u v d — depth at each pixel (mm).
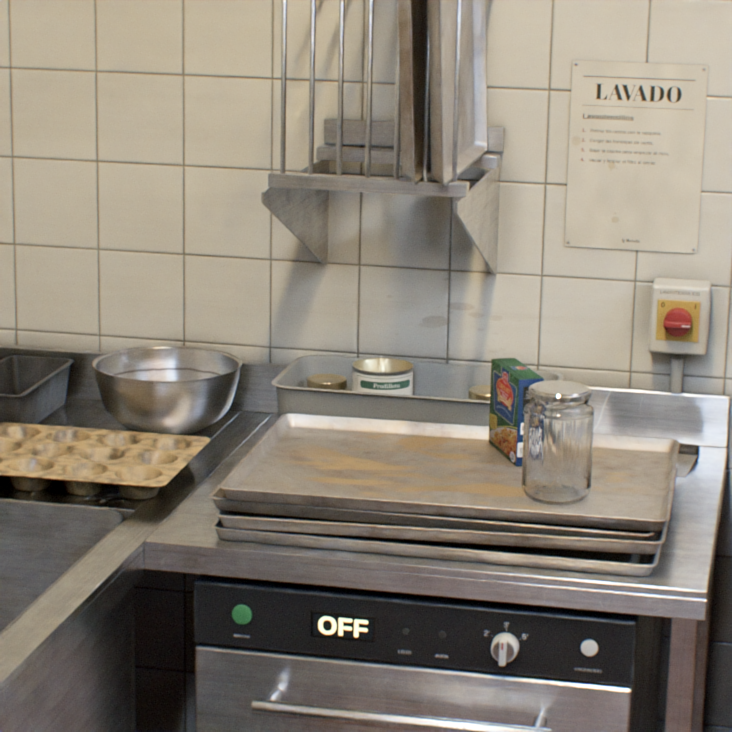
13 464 2939
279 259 3306
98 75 3297
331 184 2877
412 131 2784
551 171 3176
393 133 3203
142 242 3347
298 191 3052
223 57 3245
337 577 2654
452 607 2643
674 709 2610
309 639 2696
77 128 3325
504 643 2603
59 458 2960
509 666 2645
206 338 3363
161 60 3268
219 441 3180
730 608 3280
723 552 3261
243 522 2685
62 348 3422
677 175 3134
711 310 3175
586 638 2613
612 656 2611
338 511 2667
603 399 3225
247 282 3325
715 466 3099
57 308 3406
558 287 3218
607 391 3221
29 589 2884
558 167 3173
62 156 3342
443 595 2628
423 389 3262
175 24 3249
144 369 3331
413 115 2784
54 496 2884
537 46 3136
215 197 3302
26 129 3344
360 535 2660
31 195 3369
